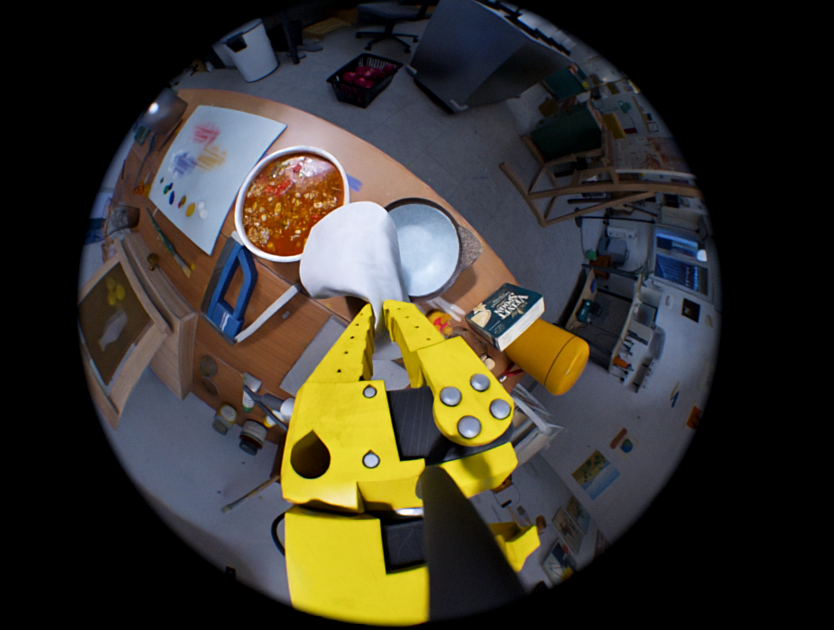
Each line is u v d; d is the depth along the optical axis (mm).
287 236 166
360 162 197
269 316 214
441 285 230
